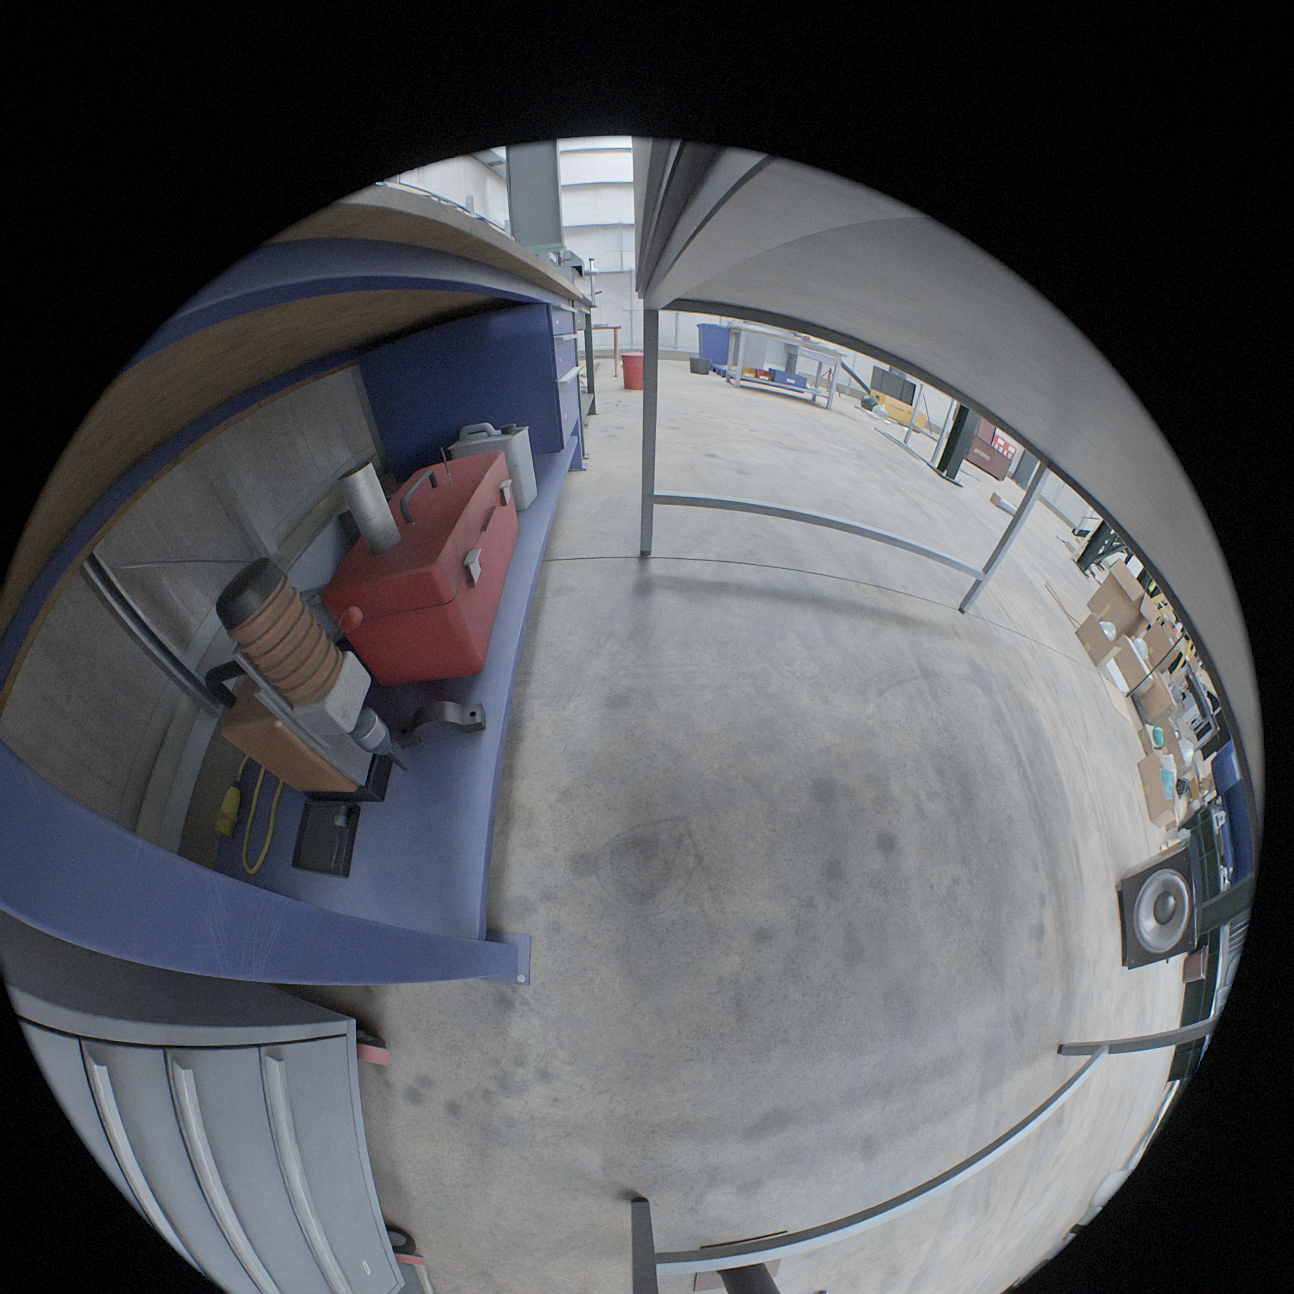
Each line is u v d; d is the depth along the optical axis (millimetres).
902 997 562
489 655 675
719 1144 474
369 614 490
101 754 294
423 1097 508
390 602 478
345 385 736
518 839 722
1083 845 636
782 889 672
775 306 246
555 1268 323
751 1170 440
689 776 768
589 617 952
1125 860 573
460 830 541
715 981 610
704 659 889
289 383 327
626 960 630
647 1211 376
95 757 274
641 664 883
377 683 662
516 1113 508
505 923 658
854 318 162
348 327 225
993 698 864
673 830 724
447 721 568
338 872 509
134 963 181
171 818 446
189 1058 137
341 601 453
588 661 890
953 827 702
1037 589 1279
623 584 1007
